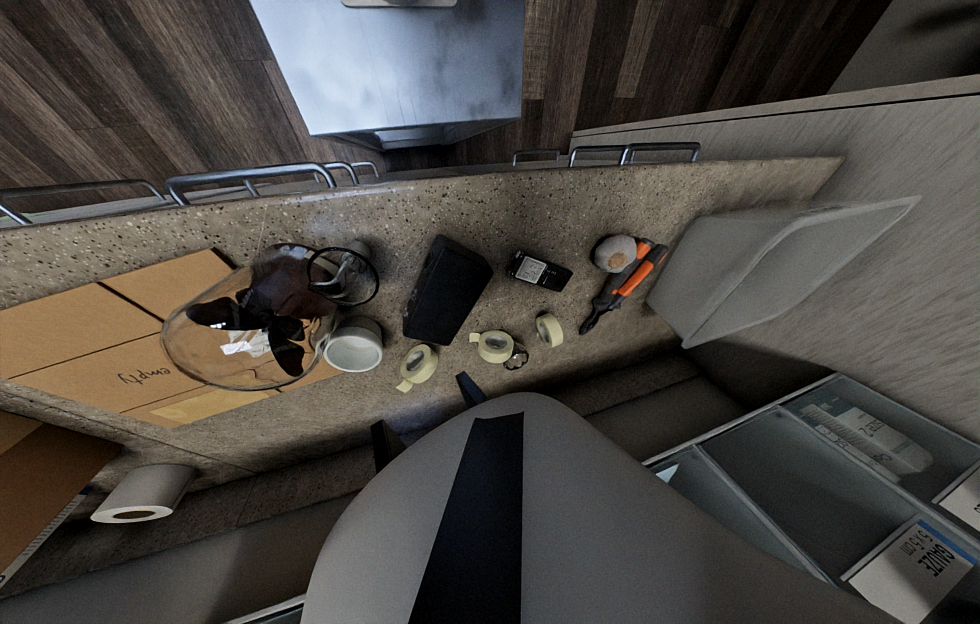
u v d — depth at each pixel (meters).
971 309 0.242
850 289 0.323
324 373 0.282
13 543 0.188
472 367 0.379
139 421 0.255
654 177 0.235
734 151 0.415
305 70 0.215
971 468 0.232
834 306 0.341
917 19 0.763
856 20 0.873
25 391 0.193
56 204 0.623
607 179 0.222
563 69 0.761
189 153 0.642
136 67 0.518
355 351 0.266
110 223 0.140
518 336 0.358
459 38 0.230
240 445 0.343
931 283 0.262
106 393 0.212
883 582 0.176
